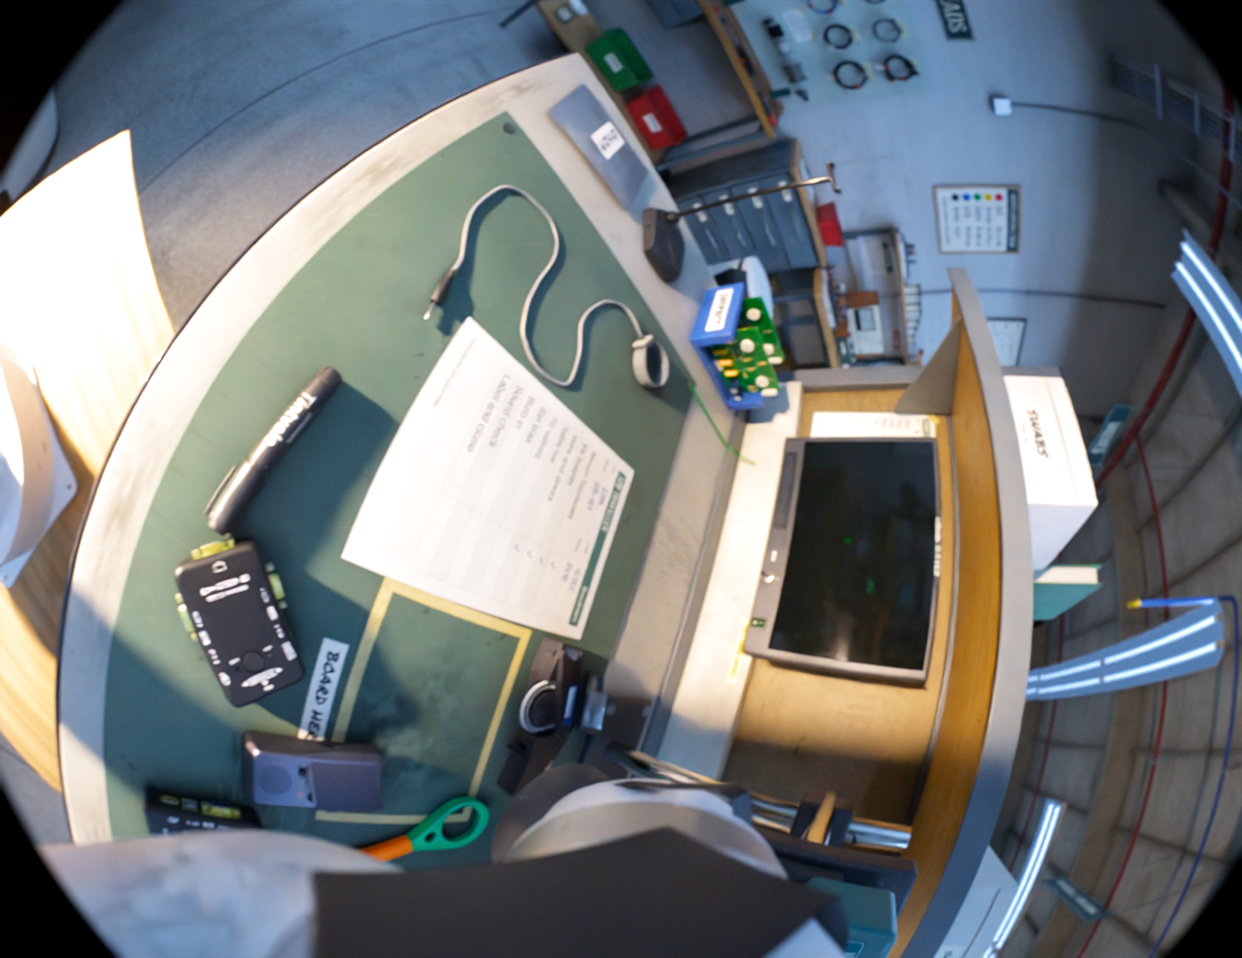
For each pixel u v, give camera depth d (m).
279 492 0.191
